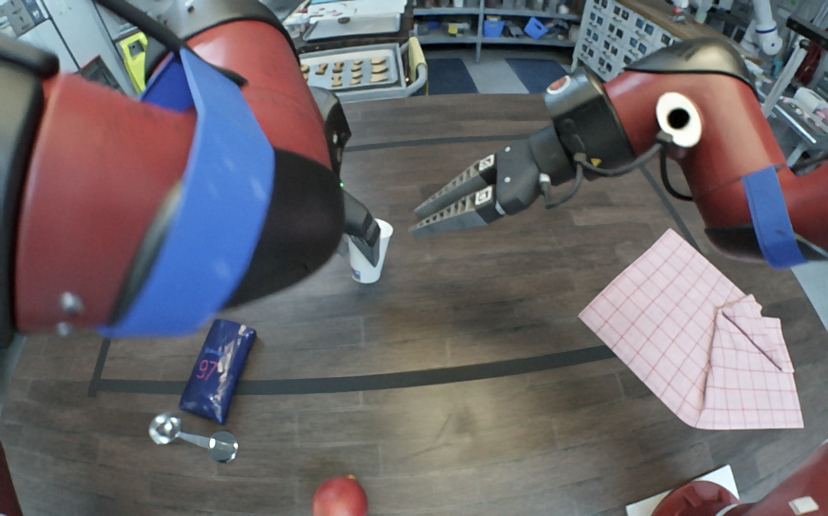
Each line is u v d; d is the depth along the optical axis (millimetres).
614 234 655
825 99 1972
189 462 423
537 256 626
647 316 545
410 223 678
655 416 448
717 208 210
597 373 495
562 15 2668
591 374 495
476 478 419
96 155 54
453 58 3115
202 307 92
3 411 428
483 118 897
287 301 583
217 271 88
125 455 418
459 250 638
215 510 386
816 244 143
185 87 103
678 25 1664
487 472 423
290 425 463
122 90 2539
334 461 435
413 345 534
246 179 87
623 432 440
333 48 1371
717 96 191
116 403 466
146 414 460
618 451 425
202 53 123
